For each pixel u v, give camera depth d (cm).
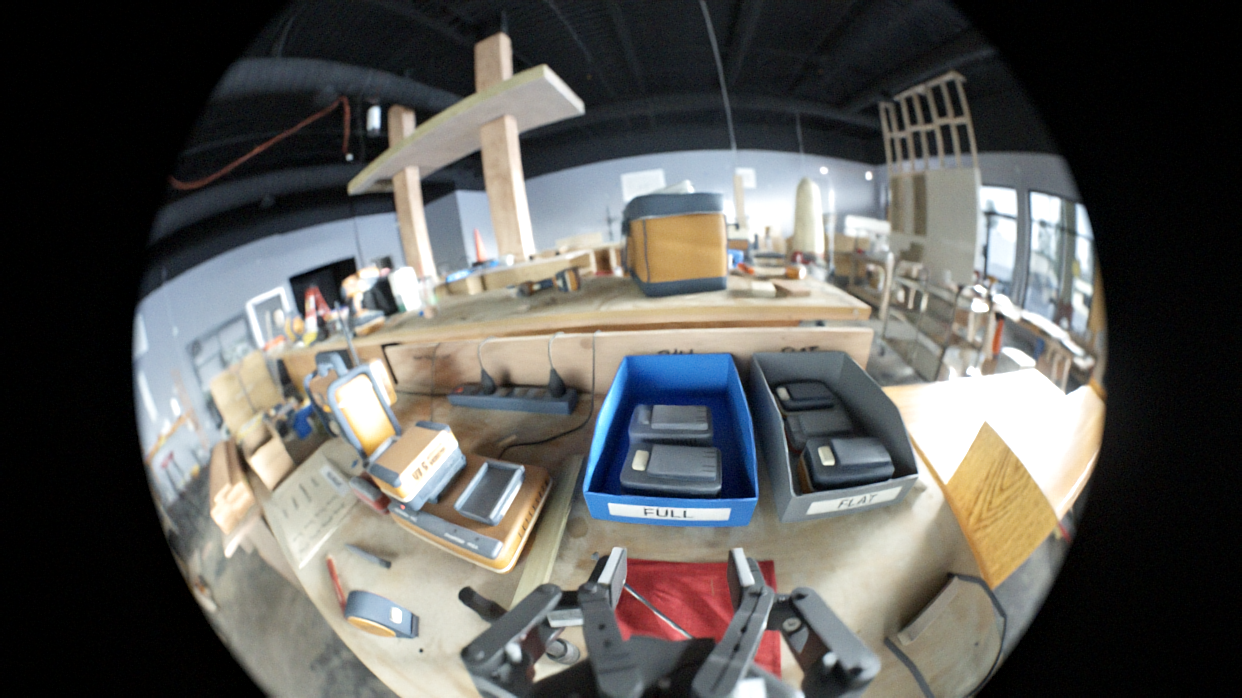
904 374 167.1
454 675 13.6
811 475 29.0
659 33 250.6
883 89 174.9
